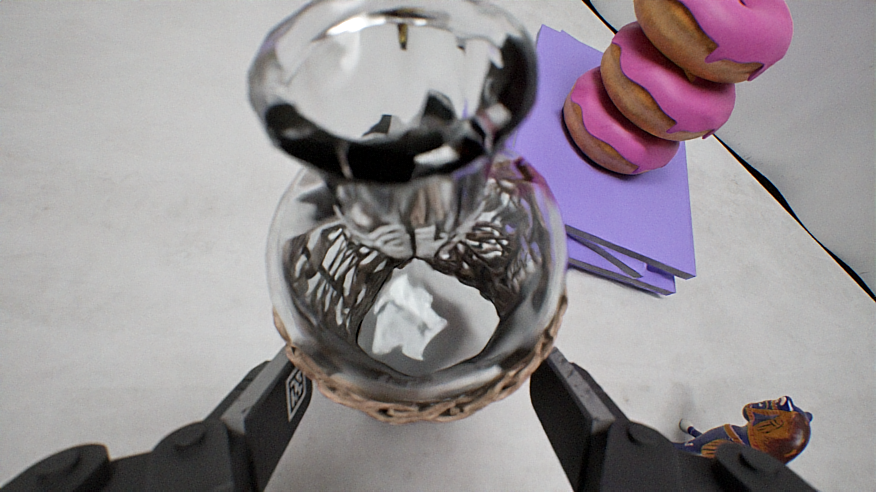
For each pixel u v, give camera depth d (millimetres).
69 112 219
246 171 234
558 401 89
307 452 182
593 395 82
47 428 160
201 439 63
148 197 211
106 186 207
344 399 82
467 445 204
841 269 366
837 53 303
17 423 158
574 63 321
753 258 336
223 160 233
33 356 168
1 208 189
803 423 179
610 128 244
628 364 254
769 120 362
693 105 211
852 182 338
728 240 337
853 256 364
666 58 215
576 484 78
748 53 185
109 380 172
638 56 218
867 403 301
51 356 170
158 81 243
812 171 363
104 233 197
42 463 56
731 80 204
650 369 257
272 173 239
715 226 340
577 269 275
